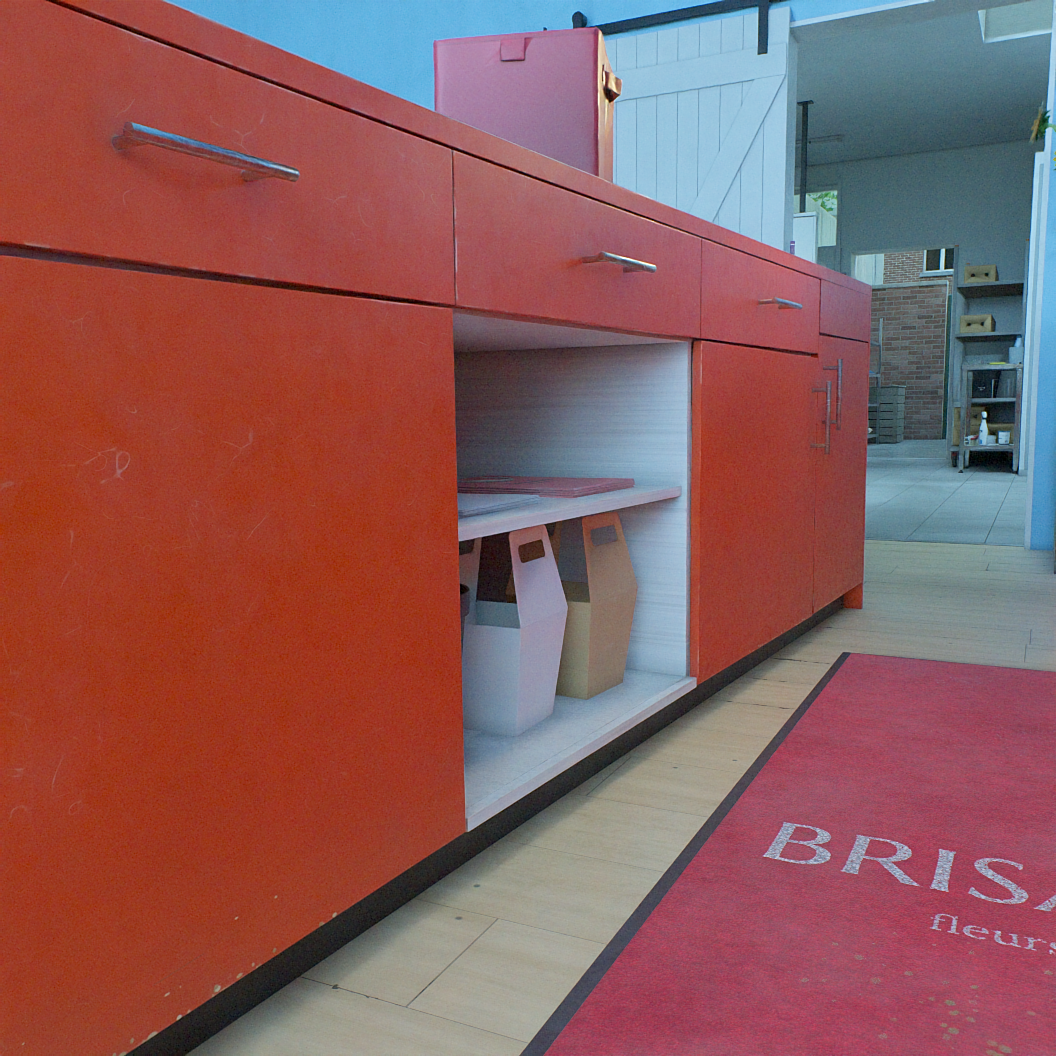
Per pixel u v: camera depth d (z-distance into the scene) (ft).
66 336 2.476
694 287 5.793
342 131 3.263
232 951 3.035
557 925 3.845
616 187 4.908
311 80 3.137
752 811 4.846
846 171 34.527
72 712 2.540
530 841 4.582
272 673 3.113
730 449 6.424
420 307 3.649
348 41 17.031
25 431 2.399
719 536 6.334
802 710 6.446
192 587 2.836
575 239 4.590
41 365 2.425
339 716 3.385
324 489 3.268
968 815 4.788
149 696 2.732
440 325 3.756
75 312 2.494
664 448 6.062
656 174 14.785
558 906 3.989
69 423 2.493
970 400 29.197
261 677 3.075
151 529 2.710
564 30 5.489
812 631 8.720
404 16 16.523
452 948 3.694
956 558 12.676
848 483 8.985
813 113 28.797
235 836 3.020
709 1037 3.138
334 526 3.317
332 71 3.213
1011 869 4.241
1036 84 26.689
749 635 6.912
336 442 3.306
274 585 3.102
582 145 5.549
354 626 3.426
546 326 4.637
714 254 6.026
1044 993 3.368
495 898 4.060
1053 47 12.655
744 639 6.829
